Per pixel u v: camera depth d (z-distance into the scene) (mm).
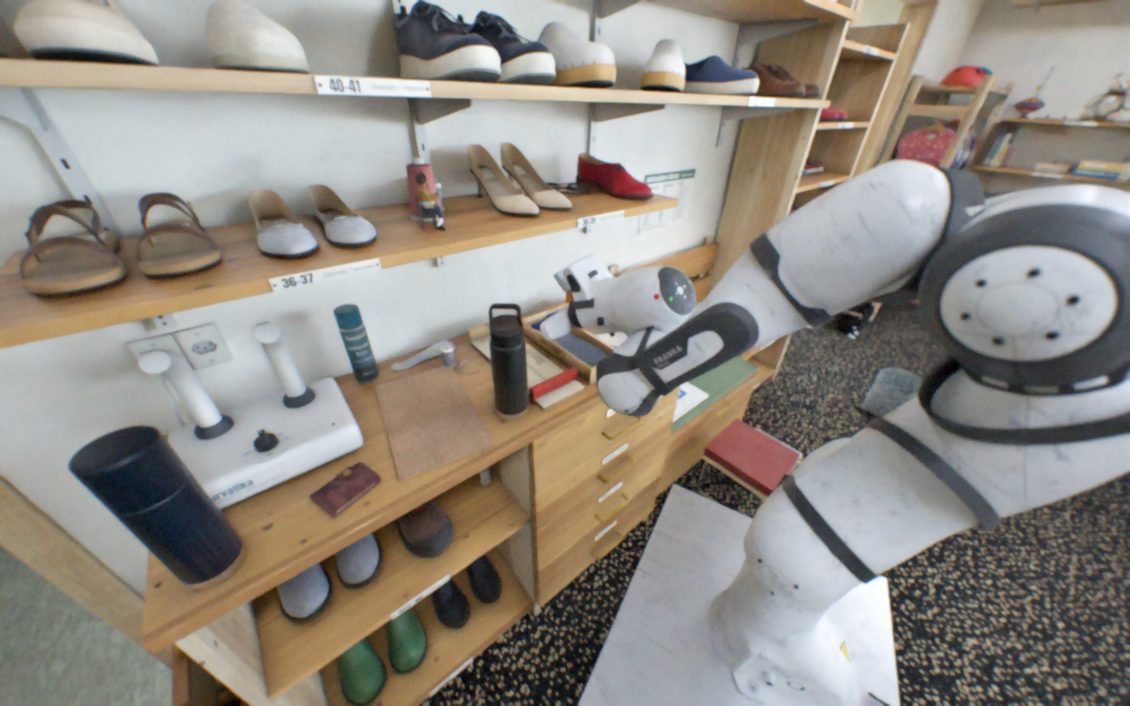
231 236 657
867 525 372
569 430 928
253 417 735
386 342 1021
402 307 1008
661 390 486
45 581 1369
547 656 1236
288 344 874
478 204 896
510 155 979
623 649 631
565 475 1009
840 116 1676
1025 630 1344
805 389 2432
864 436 397
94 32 374
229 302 773
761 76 1234
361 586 855
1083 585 1479
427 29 621
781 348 2372
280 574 573
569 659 1231
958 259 242
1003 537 1634
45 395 666
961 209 290
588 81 747
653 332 568
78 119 569
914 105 2614
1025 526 1681
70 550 770
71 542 766
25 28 358
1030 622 1366
